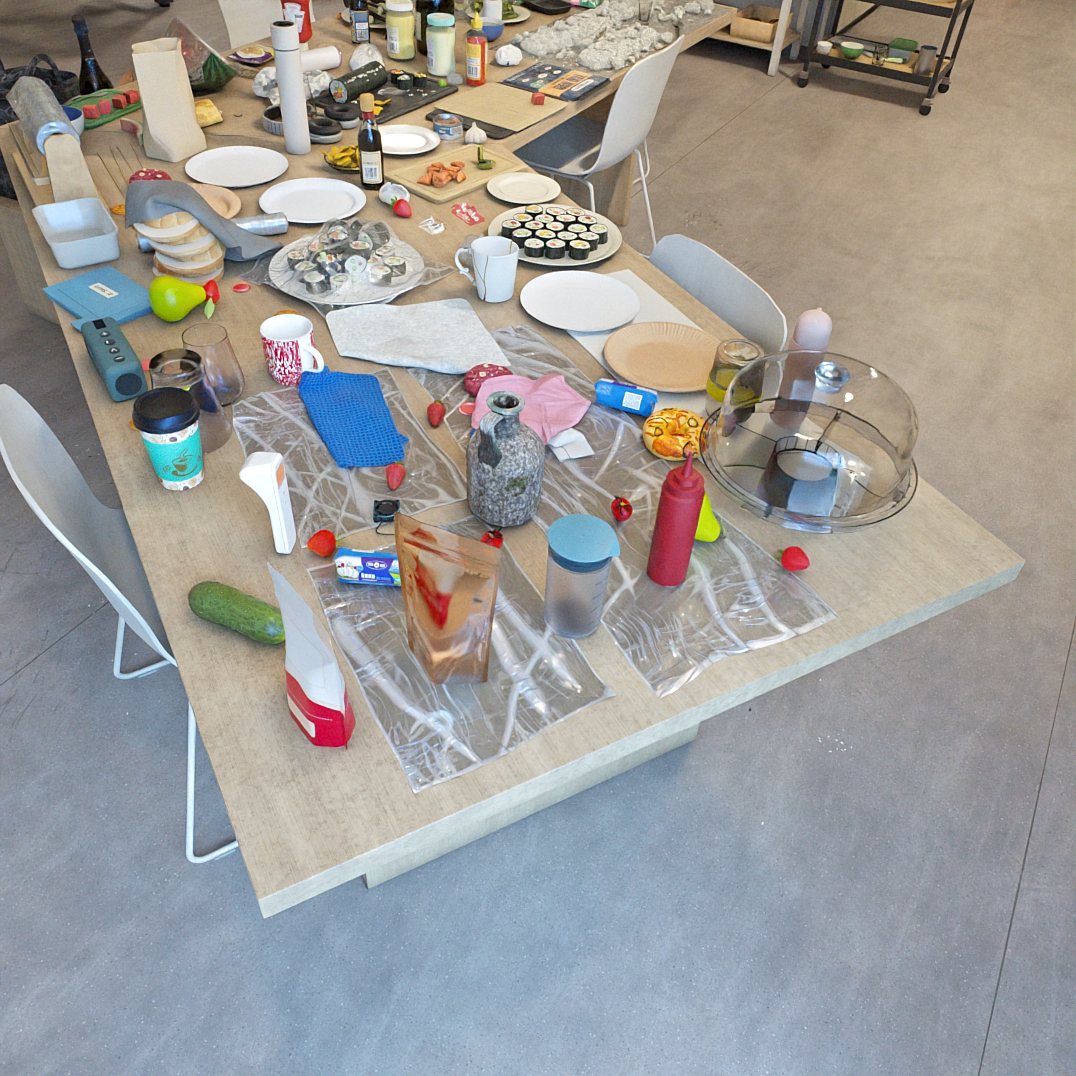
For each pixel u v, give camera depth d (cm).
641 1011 161.3
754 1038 159.1
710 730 204.5
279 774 104.5
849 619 126.2
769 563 133.2
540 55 292.4
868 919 175.3
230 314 174.0
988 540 139.3
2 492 247.9
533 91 267.8
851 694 213.7
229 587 118.6
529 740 109.5
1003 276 368.3
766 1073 155.2
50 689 203.3
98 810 183.2
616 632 122.3
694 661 119.5
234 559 128.3
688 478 117.7
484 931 169.9
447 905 173.1
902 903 178.0
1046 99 529.0
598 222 207.7
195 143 224.5
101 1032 154.5
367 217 206.1
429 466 144.9
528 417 153.7
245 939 166.7
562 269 193.4
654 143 450.2
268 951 165.4
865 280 359.9
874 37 601.2
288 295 180.1
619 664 118.5
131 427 147.7
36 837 178.5
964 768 200.8
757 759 199.7
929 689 216.0
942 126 488.2
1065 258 382.8
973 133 483.1
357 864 98.8
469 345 170.2
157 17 553.0
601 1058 155.6
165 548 129.1
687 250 195.5
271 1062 152.6
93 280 177.9
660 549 124.7
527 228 199.1
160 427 128.7
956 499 266.6
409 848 102.0
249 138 234.6
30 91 198.7
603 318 179.4
